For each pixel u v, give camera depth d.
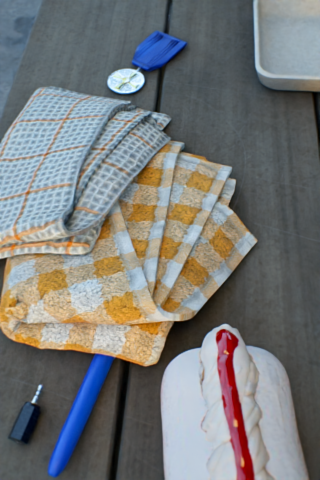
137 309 0.300
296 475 0.259
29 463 0.303
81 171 0.364
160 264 0.335
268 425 0.267
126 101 0.457
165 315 0.299
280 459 0.259
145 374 0.330
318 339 0.340
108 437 0.310
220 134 0.444
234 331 0.293
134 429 0.311
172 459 0.270
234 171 0.421
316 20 0.521
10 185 0.378
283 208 0.399
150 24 0.533
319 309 0.352
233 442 0.255
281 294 0.359
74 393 0.325
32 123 0.420
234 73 0.487
